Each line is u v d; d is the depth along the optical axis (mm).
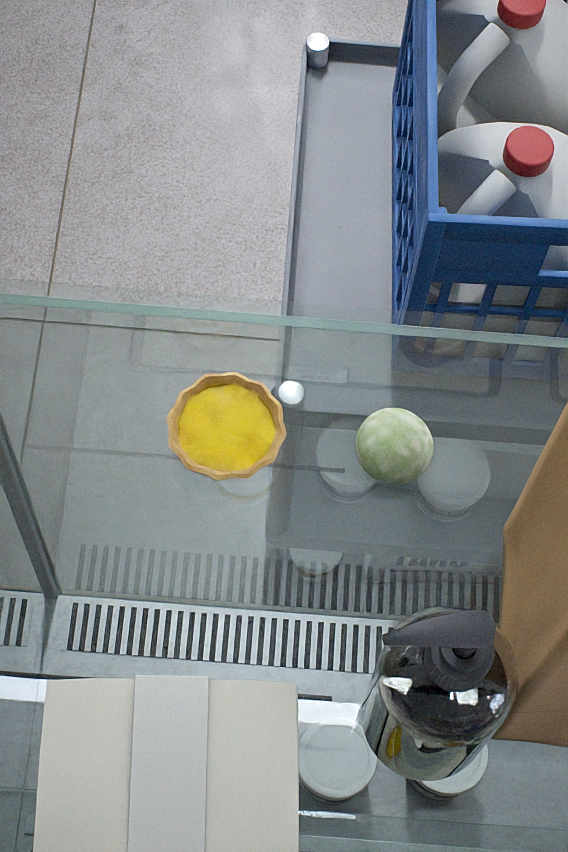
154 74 2562
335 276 1418
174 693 765
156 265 2396
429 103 1166
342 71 1525
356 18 2635
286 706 768
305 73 1495
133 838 732
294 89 2562
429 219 1119
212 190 2464
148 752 751
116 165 2477
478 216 1122
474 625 617
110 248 2407
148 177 2470
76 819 738
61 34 2591
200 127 2518
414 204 1225
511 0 1229
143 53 2581
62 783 745
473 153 1205
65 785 745
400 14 2644
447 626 617
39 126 2505
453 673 643
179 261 2402
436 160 1143
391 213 1452
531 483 761
